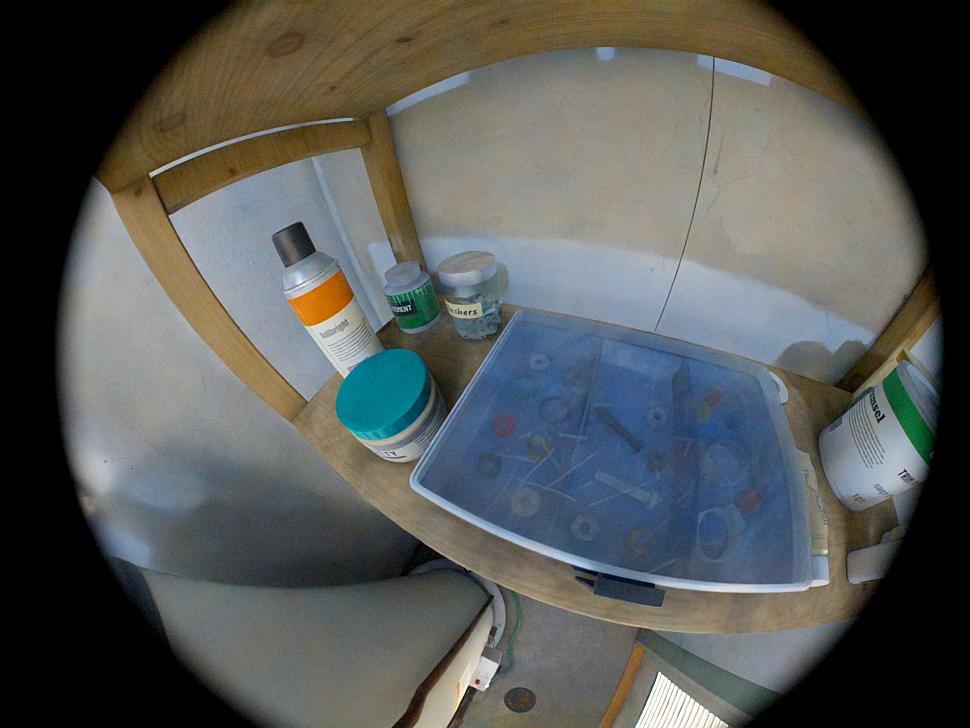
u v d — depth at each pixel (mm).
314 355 451
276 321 349
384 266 446
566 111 157
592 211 227
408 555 982
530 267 317
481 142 213
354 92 114
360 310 220
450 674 230
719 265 190
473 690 324
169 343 157
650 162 160
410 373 171
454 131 211
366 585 398
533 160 210
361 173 296
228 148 80
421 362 178
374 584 425
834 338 129
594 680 431
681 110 109
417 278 279
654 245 219
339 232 426
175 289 82
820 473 86
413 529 139
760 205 123
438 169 257
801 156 65
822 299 123
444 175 261
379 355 191
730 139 102
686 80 85
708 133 111
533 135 189
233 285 251
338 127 166
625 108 133
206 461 218
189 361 194
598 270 275
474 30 69
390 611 308
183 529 137
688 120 112
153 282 115
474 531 137
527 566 116
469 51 95
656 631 464
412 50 80
